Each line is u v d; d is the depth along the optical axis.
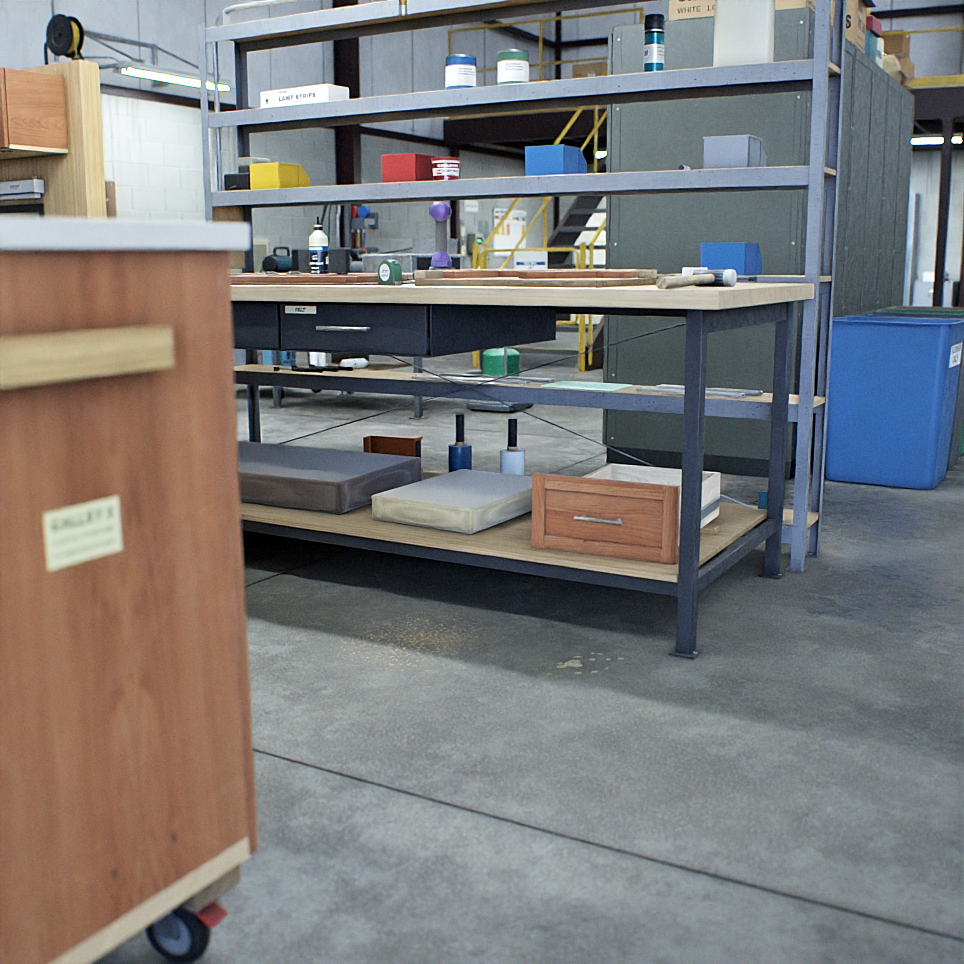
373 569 3.448
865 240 5.804
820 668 2.590
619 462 5.222
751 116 4.638
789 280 3.268
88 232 1.127
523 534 3.059
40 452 1.120
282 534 3.266
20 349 1.041
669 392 3.577
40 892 1.169
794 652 2.699
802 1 4.651
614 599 3.134
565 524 2.874
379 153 12.923
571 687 2.487
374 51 12.895
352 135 12.135
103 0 9.429
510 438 3.952
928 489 4.602
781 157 4.606
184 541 1.314
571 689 2.475
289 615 3.000
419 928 1.579
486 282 2.784
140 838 1.293
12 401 1.085
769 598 3.134
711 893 1.663
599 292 2.583
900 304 6.967
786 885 1.682
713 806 1.935
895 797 1.957
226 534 1.377
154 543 1.272
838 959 1.496
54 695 1.164
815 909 1.616
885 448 4.654
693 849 1.792
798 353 4.769
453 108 3.981
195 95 10.538
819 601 3.103
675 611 3.023
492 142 14.931
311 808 1.934
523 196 3.904
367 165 12.744
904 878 1.694
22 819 1.141
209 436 1.334
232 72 10.901
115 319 1.189
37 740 1.149
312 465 3.551
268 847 1.802
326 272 3.986
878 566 3.455
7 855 1.127
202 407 1.319
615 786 2.013
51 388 1.125
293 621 2.949
